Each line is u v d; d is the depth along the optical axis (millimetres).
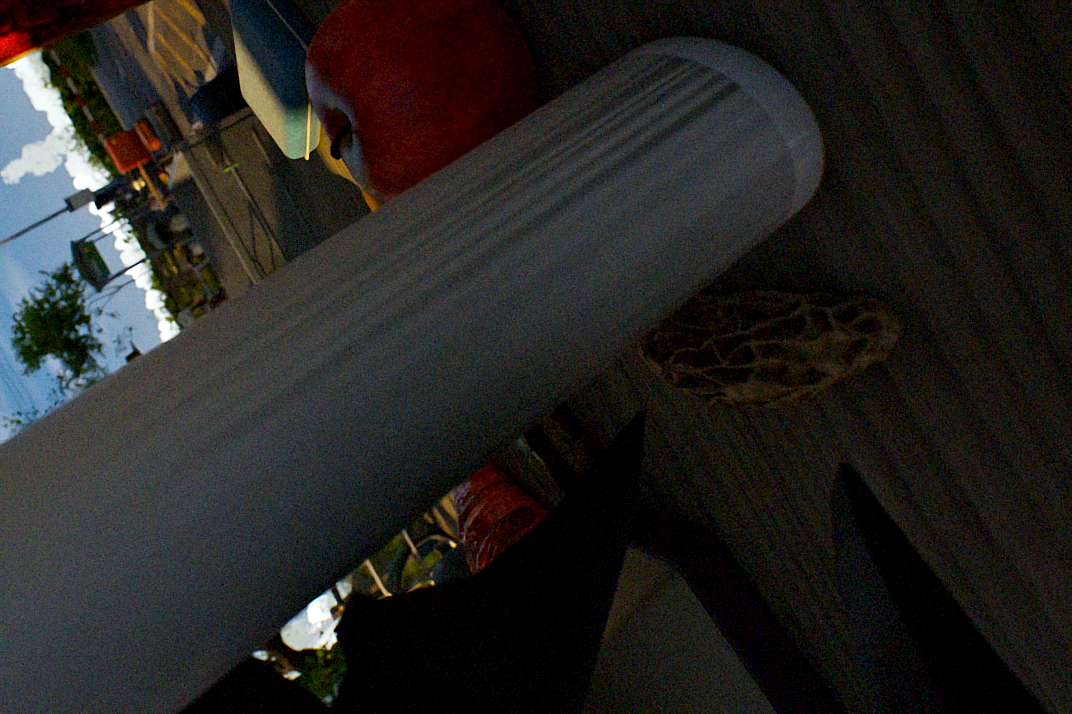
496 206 98
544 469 254
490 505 347
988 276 102
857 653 103
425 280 91
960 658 82
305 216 1931
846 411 140
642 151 101
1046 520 114
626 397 219
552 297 91
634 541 231
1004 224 97
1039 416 106
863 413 137
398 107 150
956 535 132
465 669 79
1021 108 88
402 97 149
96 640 71
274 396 83
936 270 109
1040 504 113
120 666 72
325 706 99
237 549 76
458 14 153
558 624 91
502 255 92
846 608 107
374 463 82
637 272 96
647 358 164
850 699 193
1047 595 121
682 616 202
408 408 84
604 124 106
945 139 98
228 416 81
